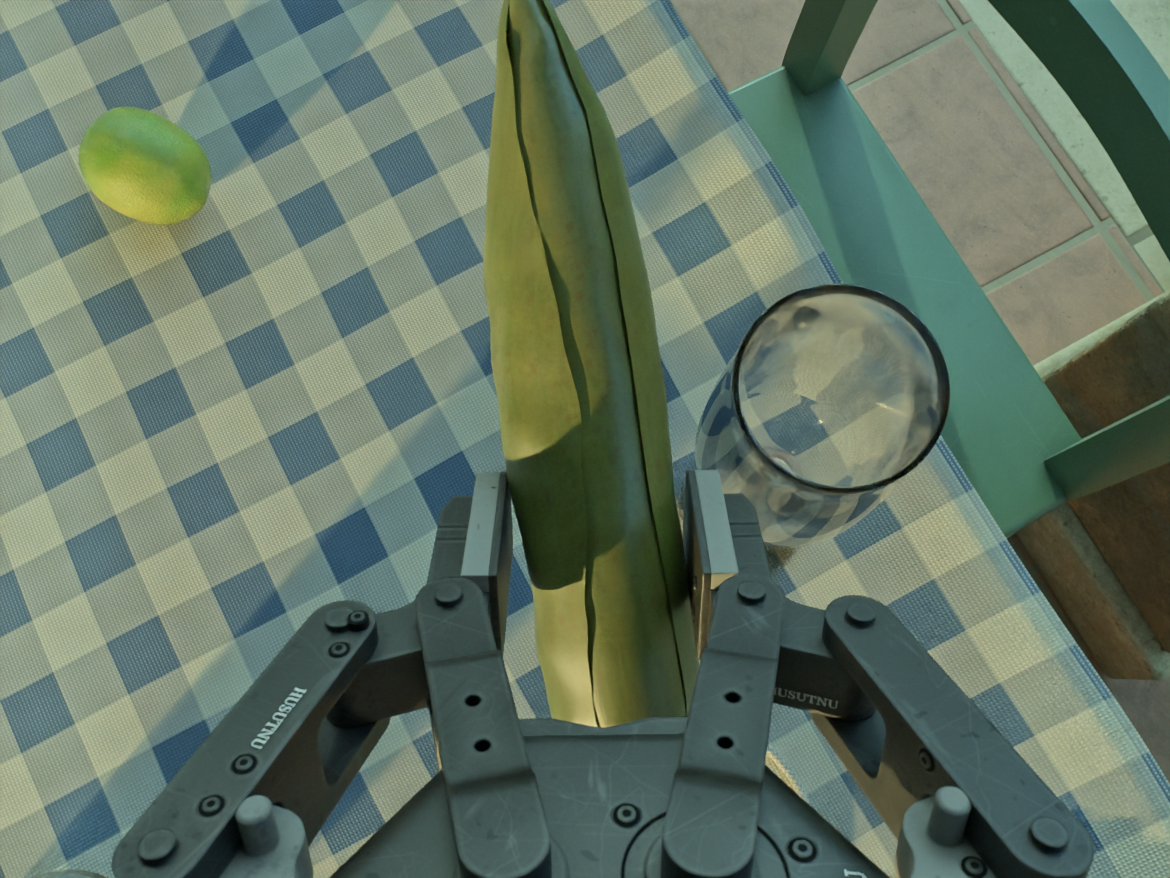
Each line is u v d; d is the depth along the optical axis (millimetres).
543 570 212
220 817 146
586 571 208
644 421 206
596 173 203
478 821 137
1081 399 960
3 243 496
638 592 208
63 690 452
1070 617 1173
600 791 151
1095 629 1128
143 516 467
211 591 459
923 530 454
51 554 464
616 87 503
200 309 487
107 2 522
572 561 208
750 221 484
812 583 455
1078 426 989
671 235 489
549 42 202
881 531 456
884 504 458
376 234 493
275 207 497
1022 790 150
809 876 140
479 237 492
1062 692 436
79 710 450
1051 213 1287
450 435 472
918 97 1324
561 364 202
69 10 521
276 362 481
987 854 147
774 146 819
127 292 489
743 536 209
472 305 485
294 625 456
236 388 479
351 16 518
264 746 157
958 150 1308
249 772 153
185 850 142
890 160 815
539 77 201
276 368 480
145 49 516
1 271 493
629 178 495
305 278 489
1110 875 424
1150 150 562
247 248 493
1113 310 1261
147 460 472
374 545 462
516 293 204
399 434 473
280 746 157
